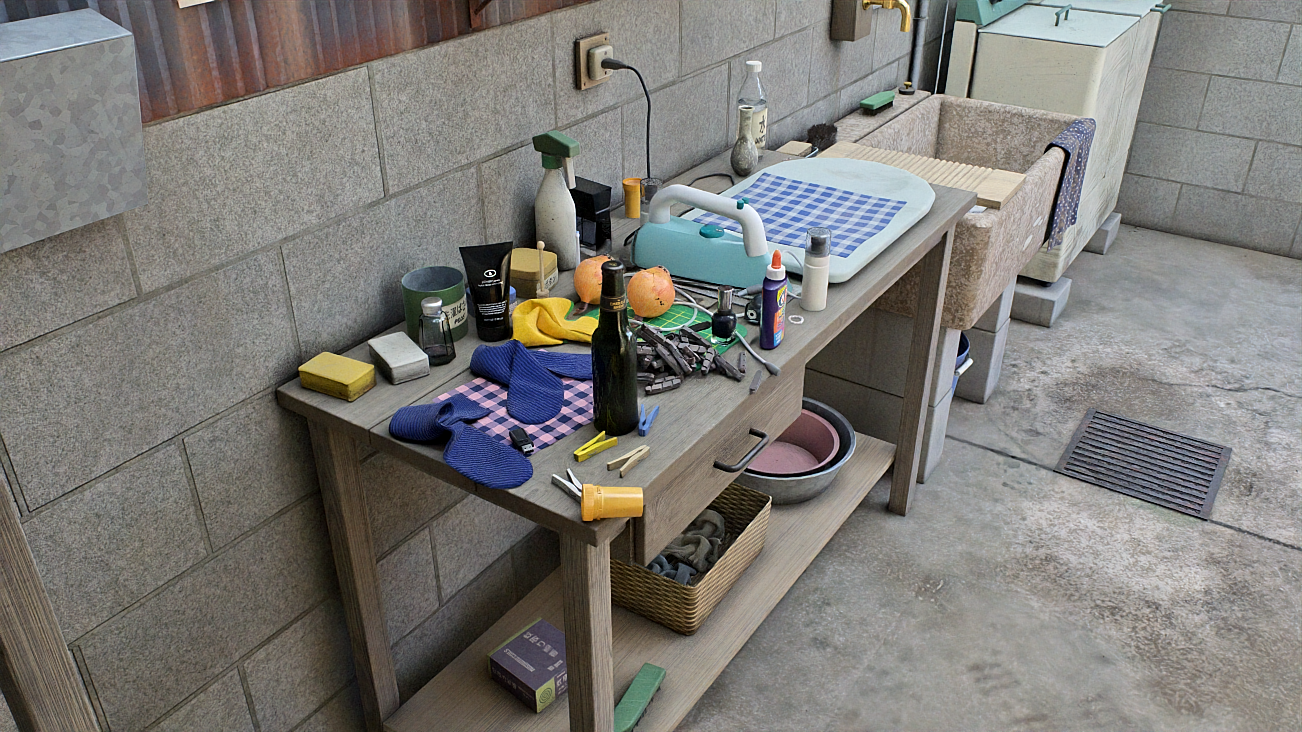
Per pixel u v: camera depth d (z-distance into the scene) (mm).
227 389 1405
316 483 1591
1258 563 2353
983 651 2122
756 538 2077
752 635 2161
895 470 2456
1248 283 3610
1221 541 2420
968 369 2909
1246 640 2147
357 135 1469
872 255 1802
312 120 1398
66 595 1290
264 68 1326
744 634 1942
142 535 1357
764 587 2052
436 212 1644
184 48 1223
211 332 1358
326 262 1486
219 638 1516
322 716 1754
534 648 1837
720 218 1924
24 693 752
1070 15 3278
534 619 1977
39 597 740
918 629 2175
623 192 2068
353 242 1518
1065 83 3035
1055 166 2565
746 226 1666
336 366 1457
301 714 1709
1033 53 3050
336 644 1732
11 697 767
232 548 1489
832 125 2650
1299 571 2329
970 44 3140
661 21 2012
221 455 1427
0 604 717
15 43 1010
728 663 2094
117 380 1266
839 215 1937
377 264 1570
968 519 2490
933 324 2241
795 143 2542
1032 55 3054
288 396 1456
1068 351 3197
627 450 1336
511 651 1831
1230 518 2493
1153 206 3984
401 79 1507
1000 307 2784
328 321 1520
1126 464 2682
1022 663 2093
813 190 2049
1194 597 2258
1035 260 3305
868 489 2343
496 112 1695
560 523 1230
